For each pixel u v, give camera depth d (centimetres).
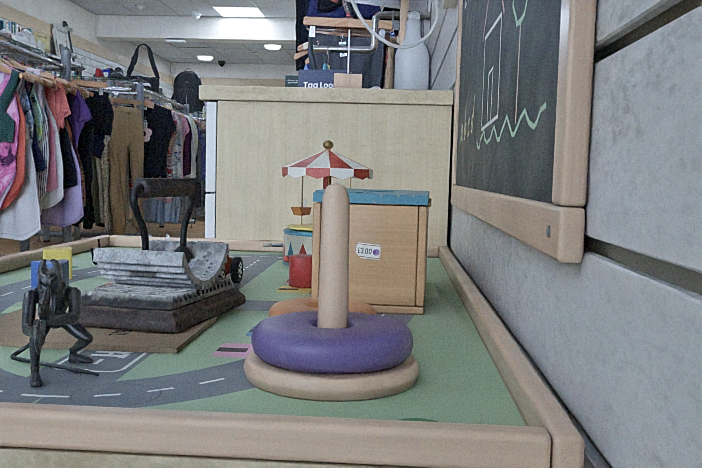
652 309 29.4
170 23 1046.5
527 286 56.5
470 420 41.4
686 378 25.8
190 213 70.8
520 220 51.7
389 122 130.2
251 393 45.3
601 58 42.4
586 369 38.9
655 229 29.3
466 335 63.4
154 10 1012.5
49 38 910.5
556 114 41.1
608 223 35.7
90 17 1033.4
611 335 34.7
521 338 58.4
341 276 48.2
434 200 130.8
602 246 40.9
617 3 35.4
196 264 69.0
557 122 40.8
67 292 48.1
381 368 45.6
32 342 47.0
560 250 39.7
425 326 66.7
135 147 589.7
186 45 1210.3
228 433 34.8
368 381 44.4
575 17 38.6
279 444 34.7
